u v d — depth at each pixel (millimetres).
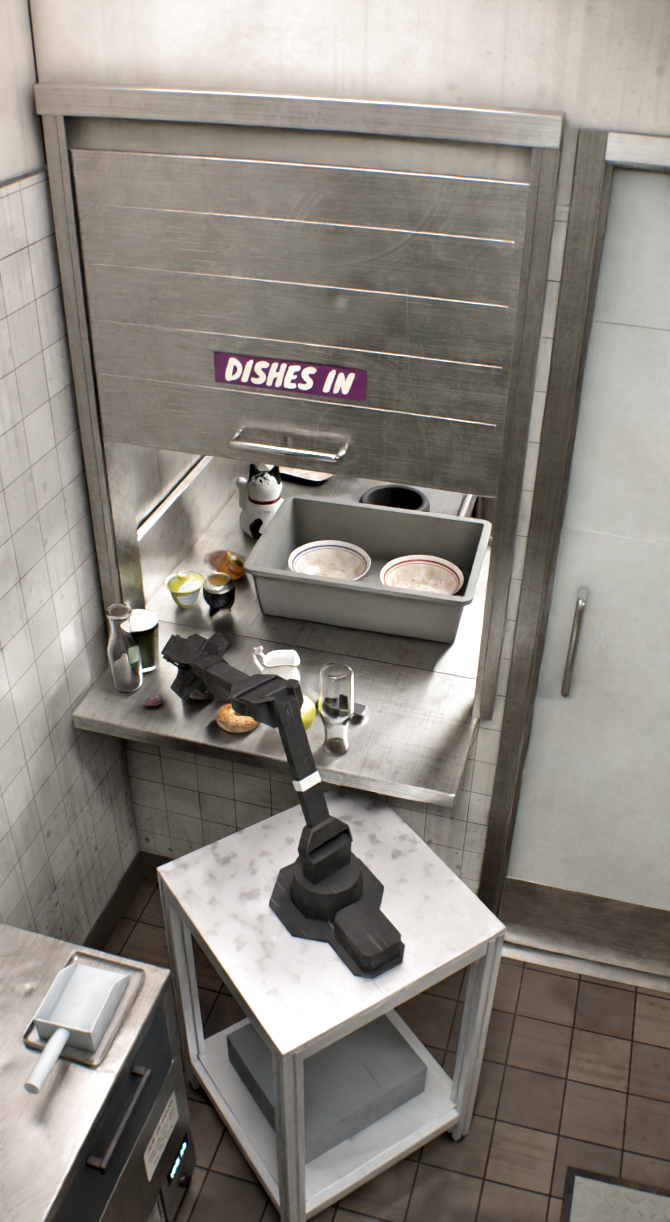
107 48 1707
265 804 2630
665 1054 2502
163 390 2017
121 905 2801
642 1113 2371
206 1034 2527
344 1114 2105
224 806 2677
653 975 2694
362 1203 2187
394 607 2432
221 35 1649
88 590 2315
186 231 1824
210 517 2900
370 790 2105
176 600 2542
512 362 1789
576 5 1491
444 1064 2475
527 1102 2393
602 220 1682
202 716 2228
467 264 1725
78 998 1689
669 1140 2314
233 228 1798
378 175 1682
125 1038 1640
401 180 1677
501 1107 2382
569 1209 2177
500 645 2123
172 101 1678
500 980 2680
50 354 1983
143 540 2490
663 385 1834
